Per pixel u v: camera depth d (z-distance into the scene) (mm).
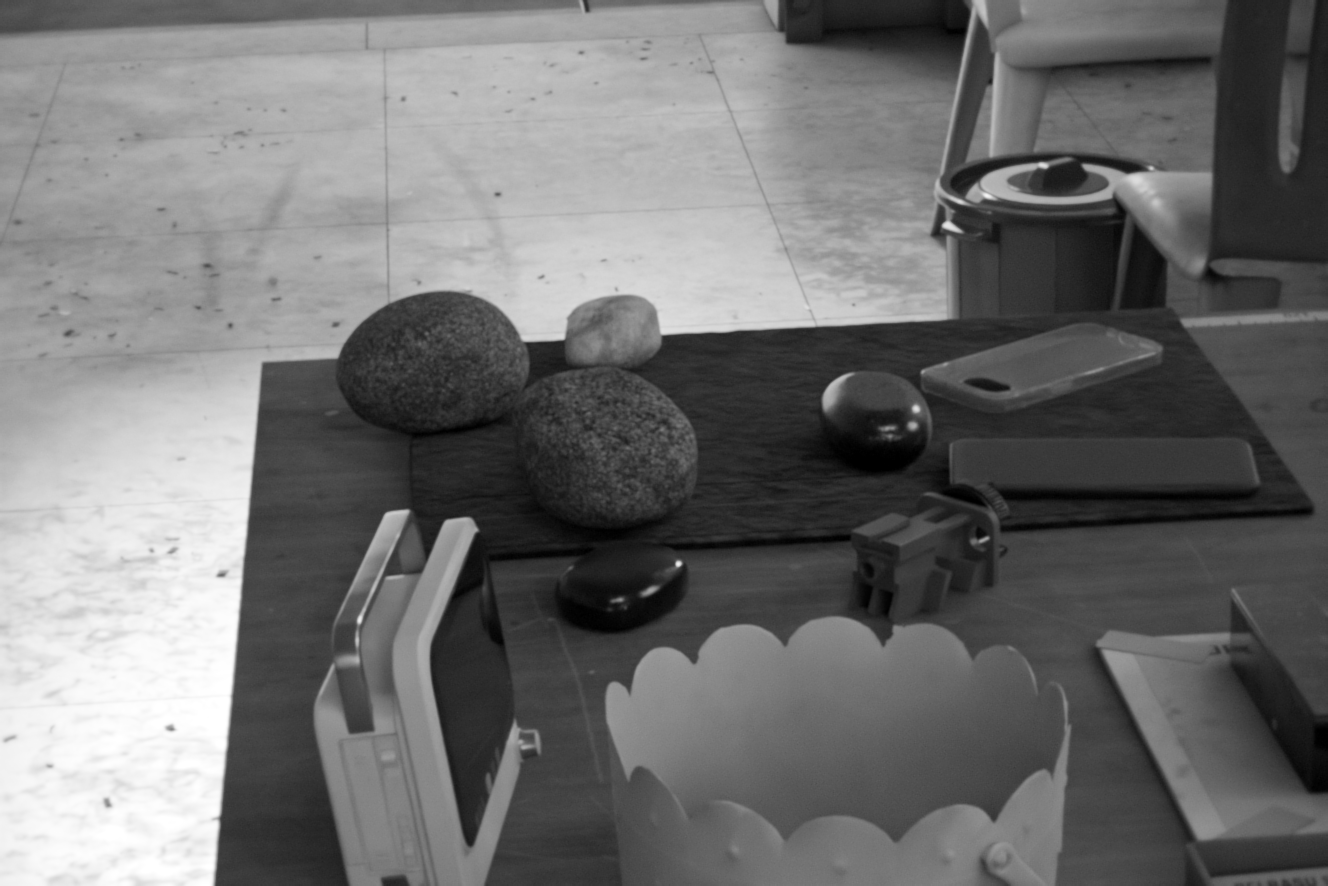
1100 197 4047
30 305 4997
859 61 6279
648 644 1724
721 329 4800
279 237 5296
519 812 1547
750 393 2071
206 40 6589
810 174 5555
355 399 2003
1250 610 1628
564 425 1833
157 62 6427
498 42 6504
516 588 1799
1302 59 4663
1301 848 1447
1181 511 1866
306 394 2106
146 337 4838
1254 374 2092
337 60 6402
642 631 1740
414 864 1439
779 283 4997
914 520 1772
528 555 1836
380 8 6822
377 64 6362
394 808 1432
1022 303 4038
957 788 1424
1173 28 4625
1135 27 4625
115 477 4300
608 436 1827
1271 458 1940
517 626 1751
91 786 3449
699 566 1821
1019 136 4653
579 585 1740
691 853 1282
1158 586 1777
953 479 1897
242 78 6288
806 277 5022
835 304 4894
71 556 4048
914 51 6341
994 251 4035
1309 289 4899
